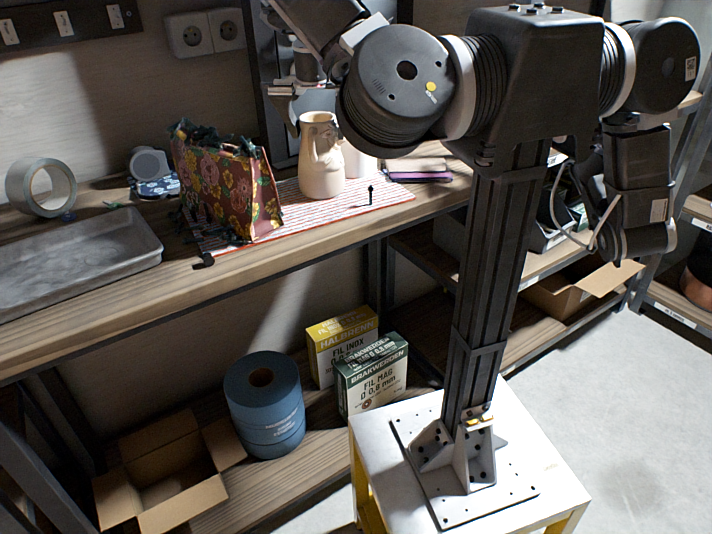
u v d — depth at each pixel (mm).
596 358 1705
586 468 1362
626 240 606
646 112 512
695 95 1379
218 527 1116
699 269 1750
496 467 871
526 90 447
